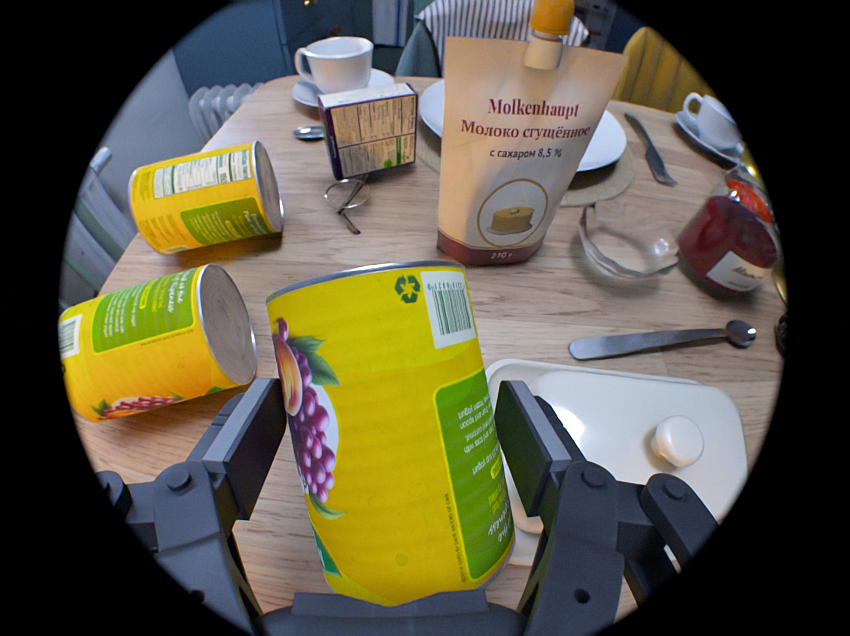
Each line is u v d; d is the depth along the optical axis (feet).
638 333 0.744
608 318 0.801
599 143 1.168
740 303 0.849
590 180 1.117
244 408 0.274
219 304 0.580
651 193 1.116
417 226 0.958
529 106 0.571
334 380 0.281
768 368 0.729
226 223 0.767
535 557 0.225
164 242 0.753
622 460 0.449
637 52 2.200
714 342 0.771
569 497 0.204
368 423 0.276
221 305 0.589
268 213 0.803
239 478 0.233
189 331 0.488
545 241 0.943
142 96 2.383
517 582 0.497
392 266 0.289
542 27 0.456
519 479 0.290
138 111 2.398
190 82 2.898
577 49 0.505
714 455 0.449
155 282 0.526
